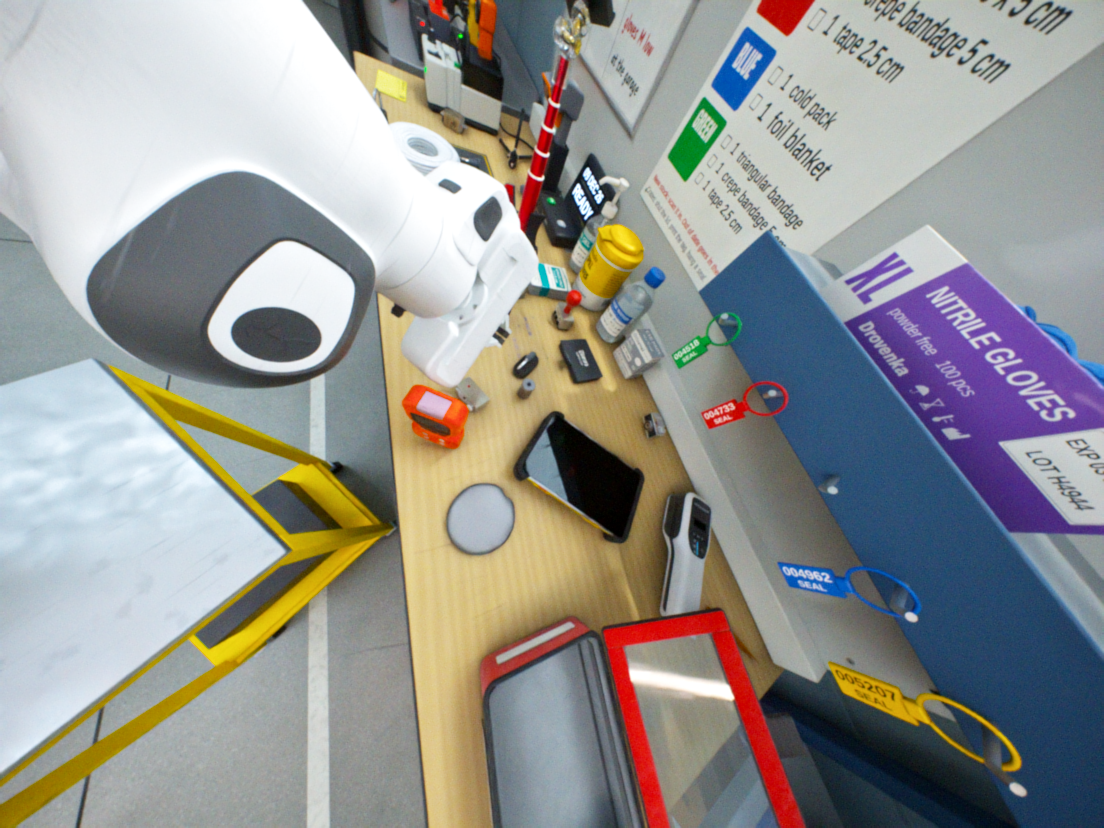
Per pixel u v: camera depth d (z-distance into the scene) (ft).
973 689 0.571
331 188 0.366
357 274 0.428
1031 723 0.516
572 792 0.908
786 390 0.796
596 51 2.067
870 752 1.186
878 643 1.123
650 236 1.881
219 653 1.990
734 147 1.333
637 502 1.366
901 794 1.070
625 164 1.994
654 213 1.811
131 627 0.832
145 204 0.278
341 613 2.809
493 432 1.351
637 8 1.697
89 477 0.922
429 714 0.866
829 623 1.265
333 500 2.614
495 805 0.695
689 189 1.569
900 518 0.630
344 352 0.506
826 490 0.635
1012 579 0.513
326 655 2.649
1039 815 0.522
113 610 0.833
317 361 0.461
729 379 1.526
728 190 1.384
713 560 1.545
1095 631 0.544
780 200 1.200
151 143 0.261
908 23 0.852
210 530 0.978
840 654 1.244
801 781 1.349
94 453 0.948
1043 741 0.508
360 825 2.325
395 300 0.626
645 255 1.945
